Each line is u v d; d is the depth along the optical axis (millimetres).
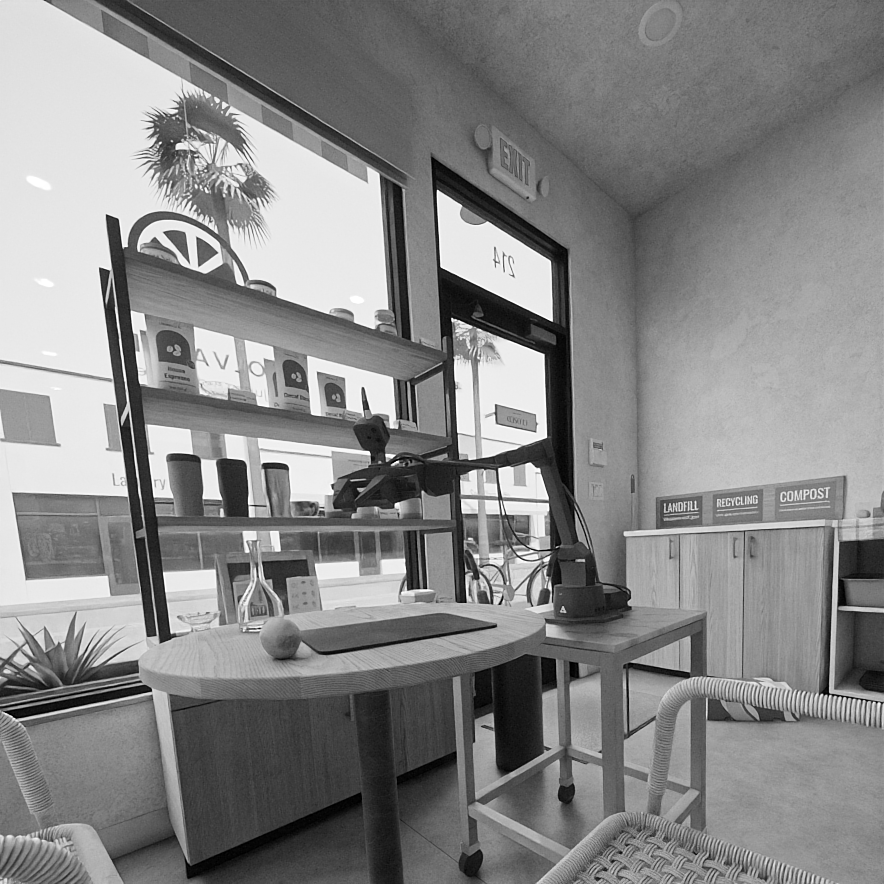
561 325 2751
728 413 2867
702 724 1187
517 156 2306
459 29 1962
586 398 2876
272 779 1333
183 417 1282
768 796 1530
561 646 922
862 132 2285
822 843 1287
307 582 1500
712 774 1688
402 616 859
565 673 1485
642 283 3174
